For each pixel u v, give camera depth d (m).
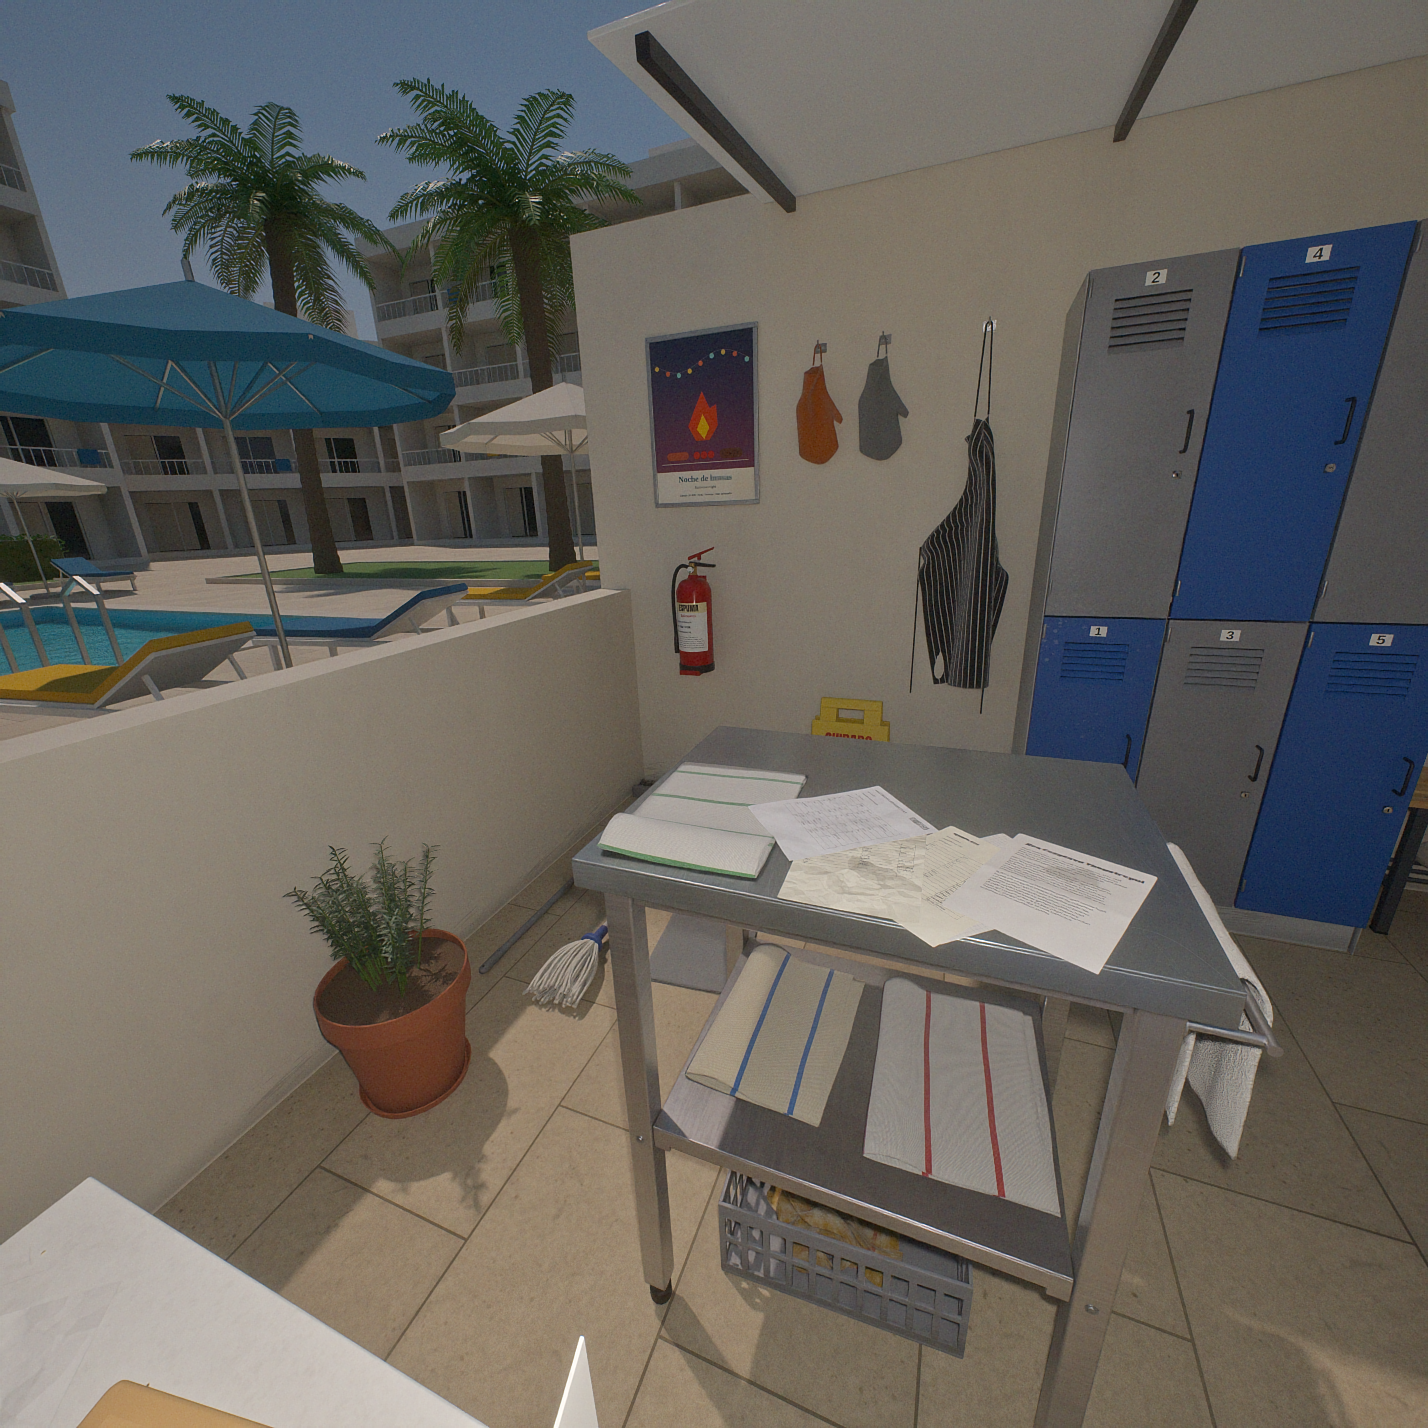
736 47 1.263
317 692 1.477
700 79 1.366
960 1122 0.916
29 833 1.033
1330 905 1.762
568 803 2.499
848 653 2.530
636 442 2.590
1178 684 1.735
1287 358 1.455
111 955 1.150
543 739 2.310
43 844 1.050
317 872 1.517
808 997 1.155
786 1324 1.042
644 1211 1.001
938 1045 1.046
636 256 2.365
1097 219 1.850
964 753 1.054
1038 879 0.700
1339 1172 1.235
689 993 1.758
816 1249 1.027
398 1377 0.426
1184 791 1.811
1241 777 1.748
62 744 1.070
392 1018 1.337
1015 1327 1.026
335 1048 1.606
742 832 0.814
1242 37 1.387
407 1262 1.151
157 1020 1.228
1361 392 1.427
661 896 0.749
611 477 2.679
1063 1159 1.281
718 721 2.851
